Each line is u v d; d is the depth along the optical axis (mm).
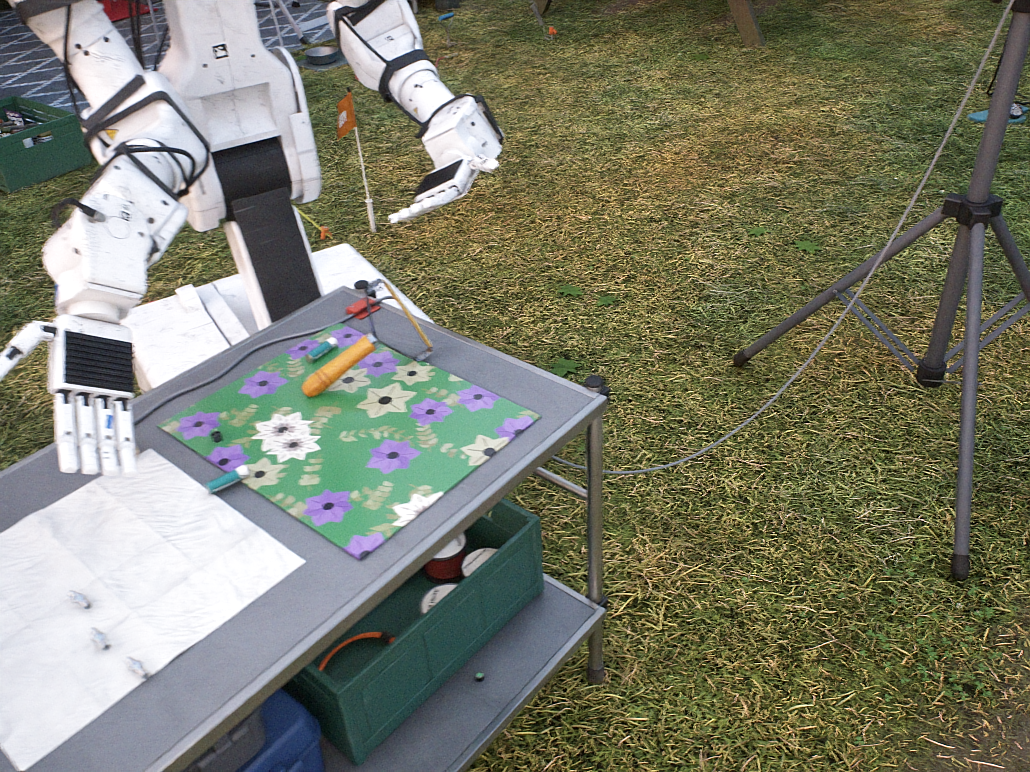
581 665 1513
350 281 1864
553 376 1170
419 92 1518
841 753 1368
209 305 1821
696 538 1745
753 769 1357
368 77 1586
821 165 3143
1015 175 2959
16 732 783
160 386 1201
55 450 1102
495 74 4182
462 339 1254
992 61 3941
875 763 1354
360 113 3808
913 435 1956
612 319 2404
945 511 1749
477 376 1180
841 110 3556
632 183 3103
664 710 1446
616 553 1725
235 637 855
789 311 2379
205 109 1412
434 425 1096
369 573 911
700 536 1749
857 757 1362
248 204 1494
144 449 1094
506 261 2700
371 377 1186
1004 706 1418
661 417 2054
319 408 1137
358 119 3753
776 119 3490
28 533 981
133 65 1237
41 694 813
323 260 1947
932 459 1890
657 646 1546
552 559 1722
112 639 859
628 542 1747
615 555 1721
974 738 1374
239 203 1487
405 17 1572
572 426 1085
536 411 1112
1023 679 1455
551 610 1368
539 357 2278
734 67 4066
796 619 1576
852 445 1940
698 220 2809
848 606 1590
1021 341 2219
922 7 4629
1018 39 1470
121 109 1222
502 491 1012
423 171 3275
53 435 2126
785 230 2763
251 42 1362
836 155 3206
